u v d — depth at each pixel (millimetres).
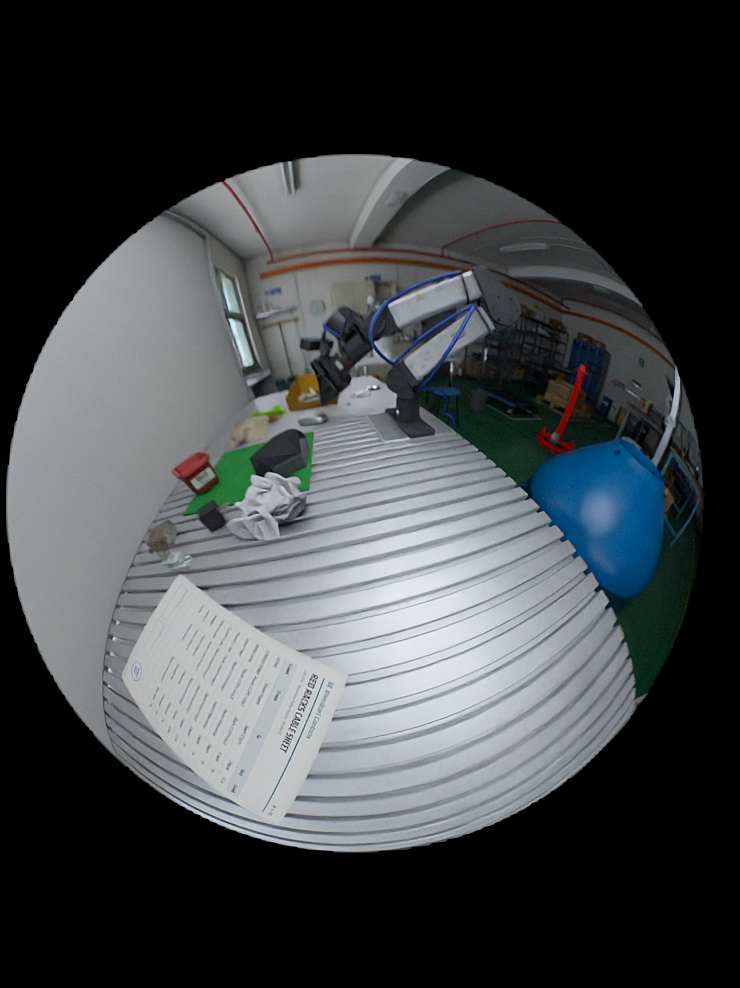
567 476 707
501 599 179
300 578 219
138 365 264
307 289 2546
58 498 100
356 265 2298
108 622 153
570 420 2197
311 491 334
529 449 1614
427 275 2476
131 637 151
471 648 144
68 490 123
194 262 312
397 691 129
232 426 699
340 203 765
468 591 183
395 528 256
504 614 158
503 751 67
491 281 171
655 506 269
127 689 92
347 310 314
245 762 75
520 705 91
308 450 418
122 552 232
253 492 266
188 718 96
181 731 81
